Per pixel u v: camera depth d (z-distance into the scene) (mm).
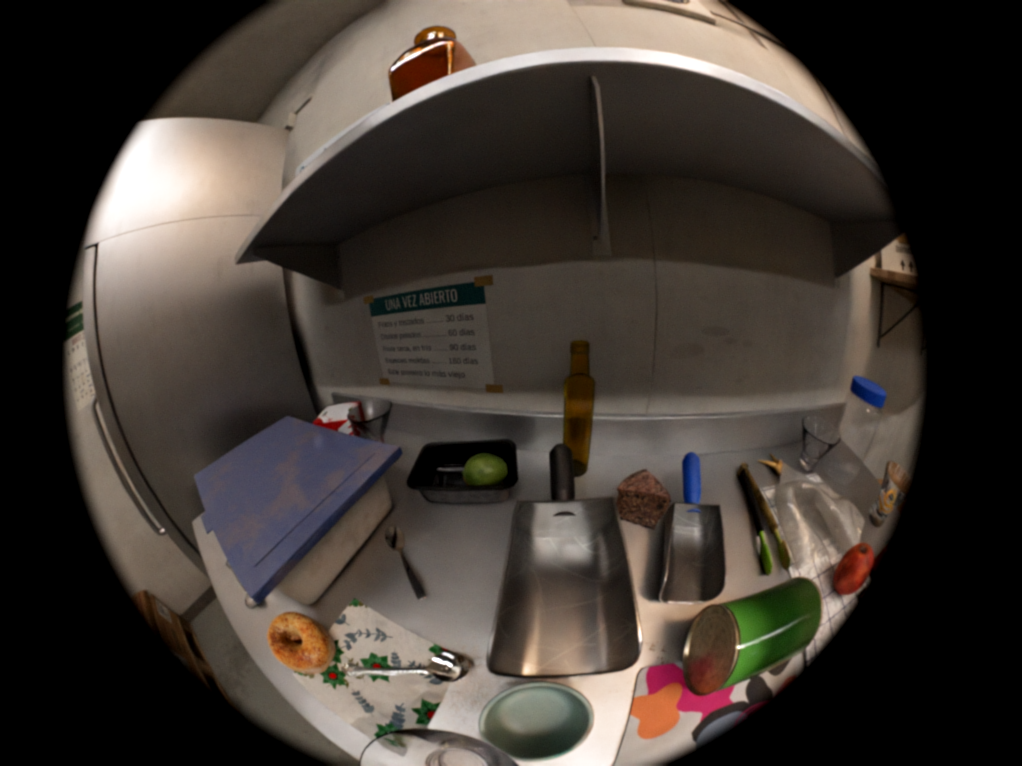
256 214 414
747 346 294
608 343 393
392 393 601
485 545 289
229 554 110
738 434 324
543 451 482
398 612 182
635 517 273
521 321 432
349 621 154
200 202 216
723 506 239
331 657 91
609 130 173
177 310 242
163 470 168
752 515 191
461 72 104
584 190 319
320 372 703
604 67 78
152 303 160
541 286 400
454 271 441
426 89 117
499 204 372
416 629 163
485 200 376
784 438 274
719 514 199
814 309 193
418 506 367
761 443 303
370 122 142
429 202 392
